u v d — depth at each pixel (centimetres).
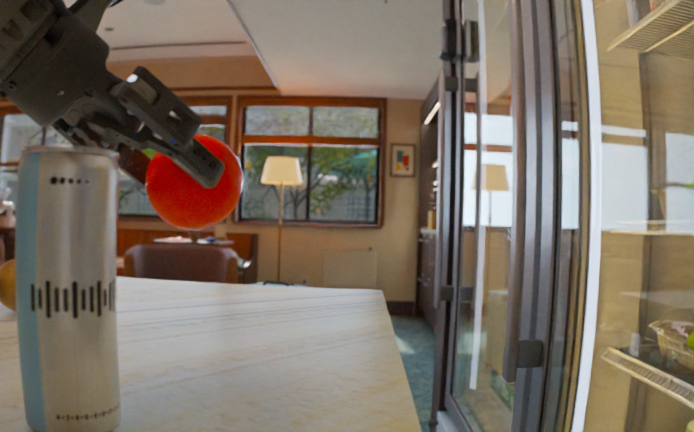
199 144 36.9
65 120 39.2
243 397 35.6
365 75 490.2
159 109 32.4
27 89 29.9
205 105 579.4
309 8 330.7
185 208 39.5
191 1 416.5
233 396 35.6
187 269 362.5
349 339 56.7
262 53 428.4
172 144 34.2
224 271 330.6
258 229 577.3
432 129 560.5
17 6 26.2
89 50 31.6
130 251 319.4
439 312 172.4
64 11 29.6
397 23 352.9
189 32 493.9
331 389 38.6
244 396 35.8
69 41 30.3
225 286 99.0
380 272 575.1
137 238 563.7
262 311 72.7
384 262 575.0
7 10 25.8
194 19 459.2
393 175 572.2
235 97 578.1
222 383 38.5
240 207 587.7
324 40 394.5
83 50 31.1
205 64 578.8
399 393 37.9
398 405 35.2
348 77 499.2
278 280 542.7
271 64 460.4
